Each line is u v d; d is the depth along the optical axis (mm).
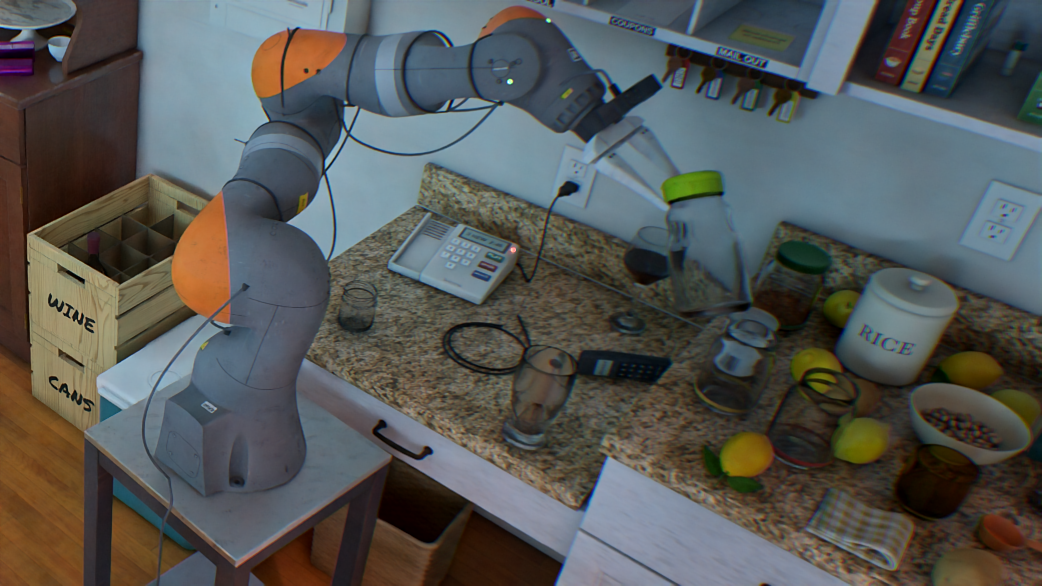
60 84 2733
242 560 1684
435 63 1626
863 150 1692
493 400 1859
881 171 1684
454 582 2479
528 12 1575
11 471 2831
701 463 1505
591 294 2099
